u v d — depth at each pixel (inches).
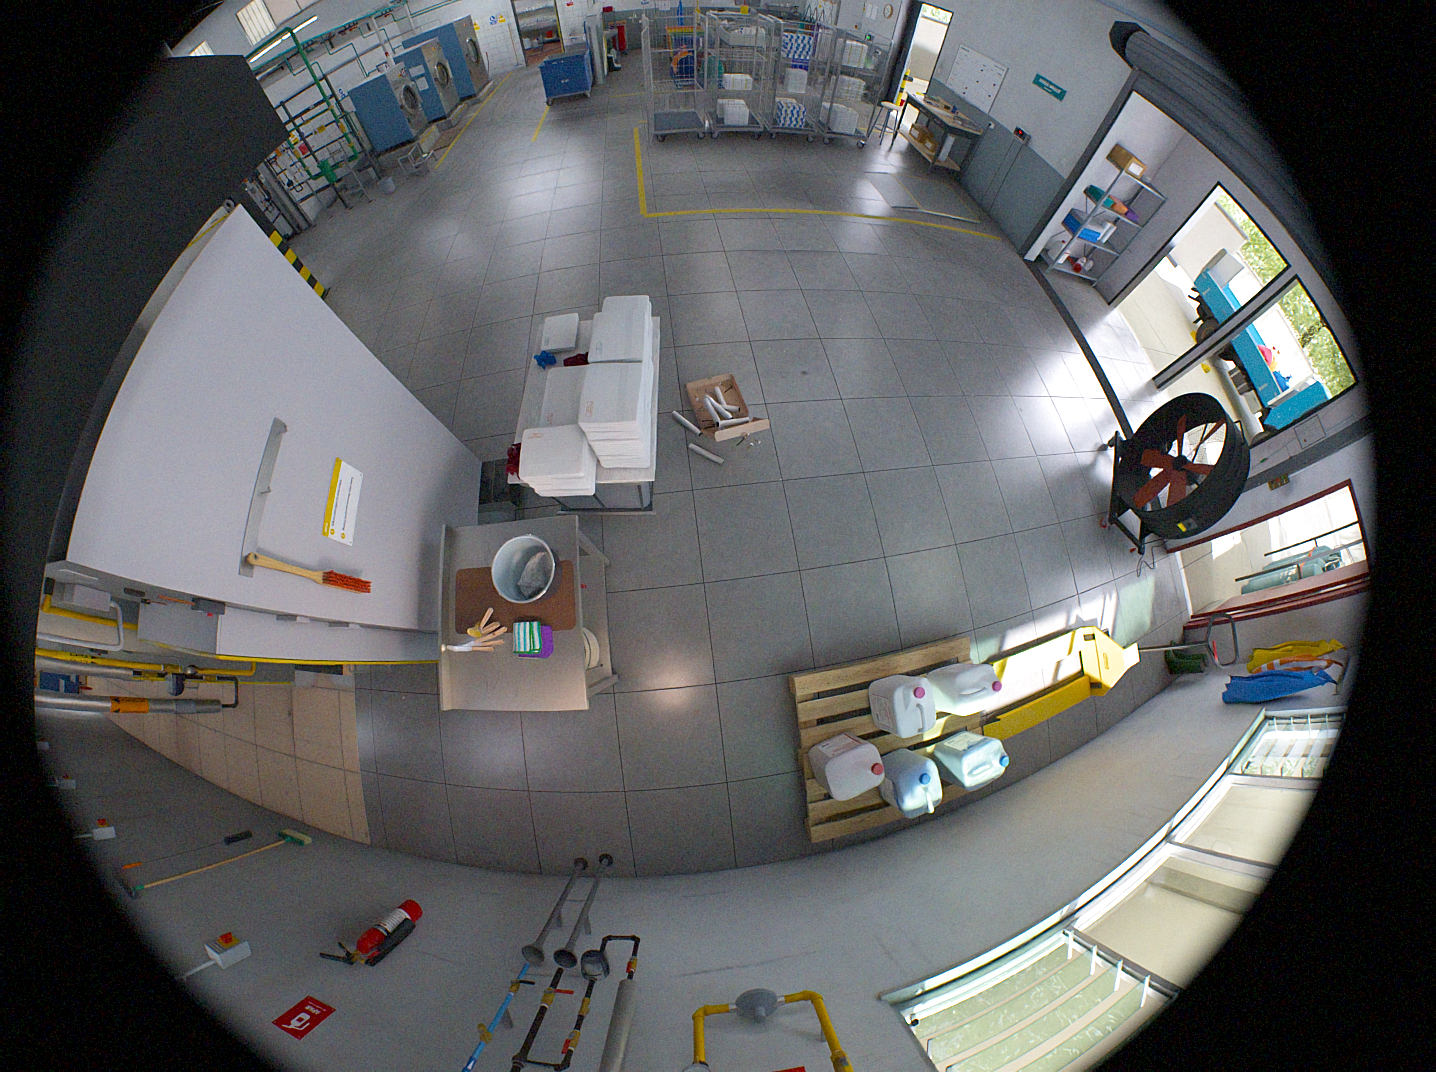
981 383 111.69
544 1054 20.63
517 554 60.77
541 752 79.83
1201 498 56.53
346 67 147.78
